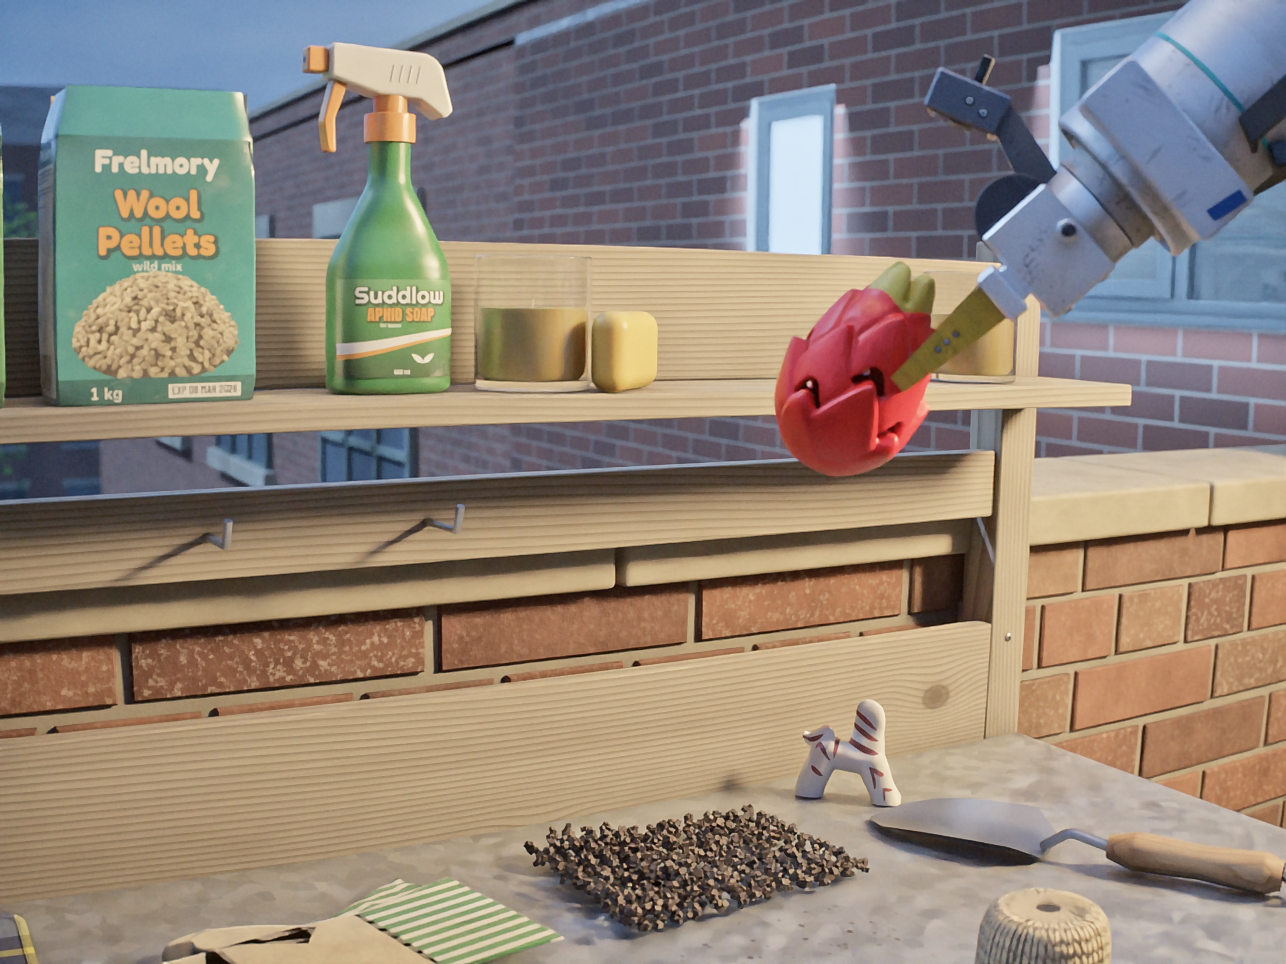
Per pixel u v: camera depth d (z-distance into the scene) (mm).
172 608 969
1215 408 3390
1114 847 986
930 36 4210
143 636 982
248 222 843
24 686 943
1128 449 3649
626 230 5917
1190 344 3446
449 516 1031
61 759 907
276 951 799
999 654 1312
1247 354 3293
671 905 892
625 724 1120
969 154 4104
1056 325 3850
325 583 1022
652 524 1116
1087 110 680
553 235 6511
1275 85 650
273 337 951
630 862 964
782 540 1216
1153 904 933
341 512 991
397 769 1029
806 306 1161
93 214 792
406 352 906
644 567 1152
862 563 1268
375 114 892
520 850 1035
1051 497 1371
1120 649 1481
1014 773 1214
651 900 904
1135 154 678
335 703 1018
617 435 6081
